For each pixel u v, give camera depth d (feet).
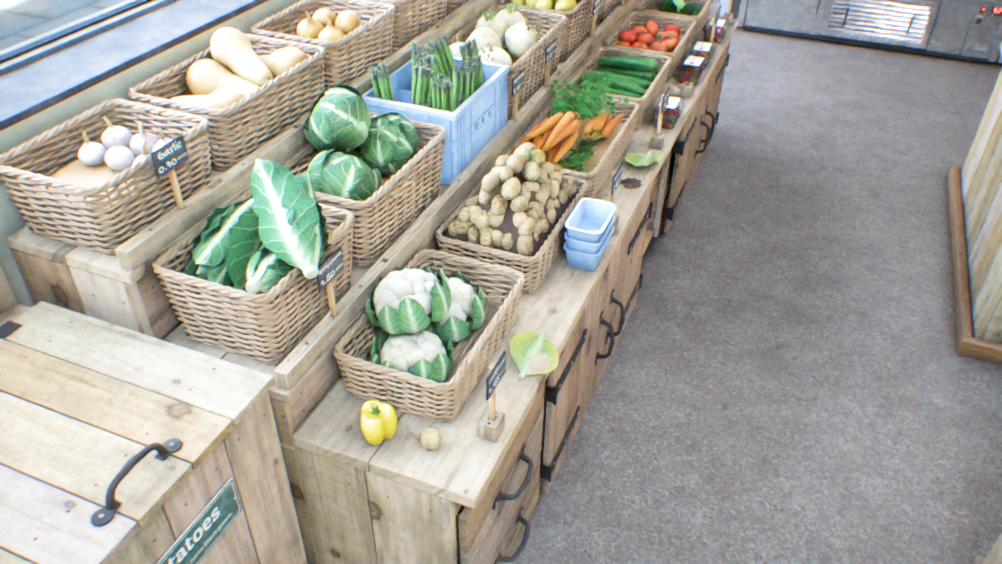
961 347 8.661
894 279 9.830
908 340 8.919
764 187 11.597
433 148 6.575
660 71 8.707
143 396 4.363
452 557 5.054
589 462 7.501
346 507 5.215
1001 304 8.341
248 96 5.507
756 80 14.707
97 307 5.045
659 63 9.113
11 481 3.899
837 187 11.612
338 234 5.103
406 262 5.869
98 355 4.628
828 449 7.645
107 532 3.671
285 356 5.002
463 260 5.871
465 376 5.029
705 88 10.108
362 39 6.681
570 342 6.237
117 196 4.650
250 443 4.527
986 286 8.711
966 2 14.906
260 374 4.511
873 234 10.629
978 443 7.715
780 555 6.713
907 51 15.792
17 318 4.890
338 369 5.366
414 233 5.913
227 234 4.986
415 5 7.427
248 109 5.619
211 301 5.084
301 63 6.000
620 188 7.436
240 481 4.525
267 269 4.829
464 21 8.151
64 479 3.910
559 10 8.657
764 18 16.448
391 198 5.710
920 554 6.727
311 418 5.104
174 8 6.526
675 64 9.563
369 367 4.954
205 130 5.202
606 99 7.822
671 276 9.850
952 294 9.596
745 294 9.570
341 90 5.820
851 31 15.924
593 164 7.212
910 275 9.899
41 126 5.123
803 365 8.583
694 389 8.282
